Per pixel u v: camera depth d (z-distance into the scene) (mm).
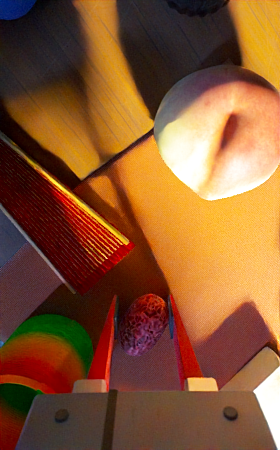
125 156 278
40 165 271
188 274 294
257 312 299
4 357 235
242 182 217
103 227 270
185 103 210
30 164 263
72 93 271
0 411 264
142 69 269
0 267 292
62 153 278
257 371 288
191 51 268
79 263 274
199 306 298
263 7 264
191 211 286
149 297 277
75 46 266
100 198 283
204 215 286
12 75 269
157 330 270
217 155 208
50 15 263
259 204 285
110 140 277
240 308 299
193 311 299
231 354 305
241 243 290
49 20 264
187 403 166
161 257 291
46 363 232
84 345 283
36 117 274
